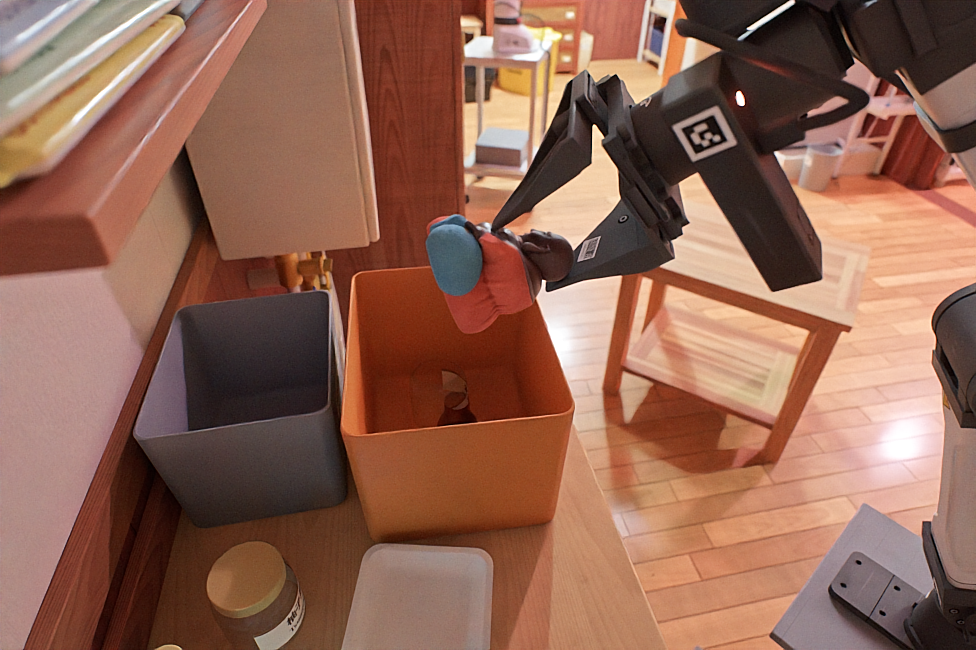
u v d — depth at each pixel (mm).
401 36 1271
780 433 1651
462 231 342
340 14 670
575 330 2221
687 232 1719
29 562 392
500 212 374
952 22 263
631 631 510
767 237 280
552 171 335
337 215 818
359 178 793
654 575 1444
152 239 665
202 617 518
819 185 3188
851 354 2117
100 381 514
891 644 580
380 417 706
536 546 575
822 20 294
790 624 595
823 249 1646
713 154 257
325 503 599
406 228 1561
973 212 3030
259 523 594
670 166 347
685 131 253
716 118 243
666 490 1645
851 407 1904
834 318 1388
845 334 2210
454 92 1376
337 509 607
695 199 3128
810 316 1408
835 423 1848
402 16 1247
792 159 3261
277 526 591
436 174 1484
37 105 178
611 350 1842
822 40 292
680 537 1527
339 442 572
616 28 5328
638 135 345
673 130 254
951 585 488
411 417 706
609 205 3063
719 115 242
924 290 2450
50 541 417
